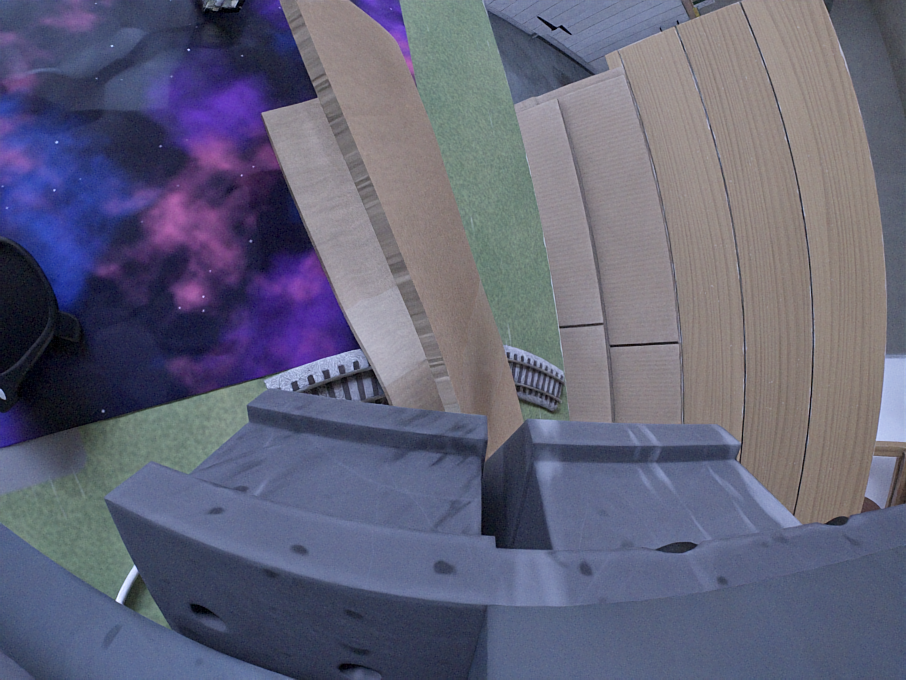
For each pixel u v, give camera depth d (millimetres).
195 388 147
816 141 323
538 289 322
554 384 326
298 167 178
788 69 319
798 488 438
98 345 117
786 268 403
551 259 616
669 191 521
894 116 1242
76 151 106
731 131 415
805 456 406
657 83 477
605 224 557
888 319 1558
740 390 489
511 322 295
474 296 156
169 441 137
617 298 570
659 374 543
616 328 581
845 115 282
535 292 319
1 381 78
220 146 154
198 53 140
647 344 553
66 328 105
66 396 106
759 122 378
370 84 88
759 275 438
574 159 555
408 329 218
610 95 492
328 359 192
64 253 107
